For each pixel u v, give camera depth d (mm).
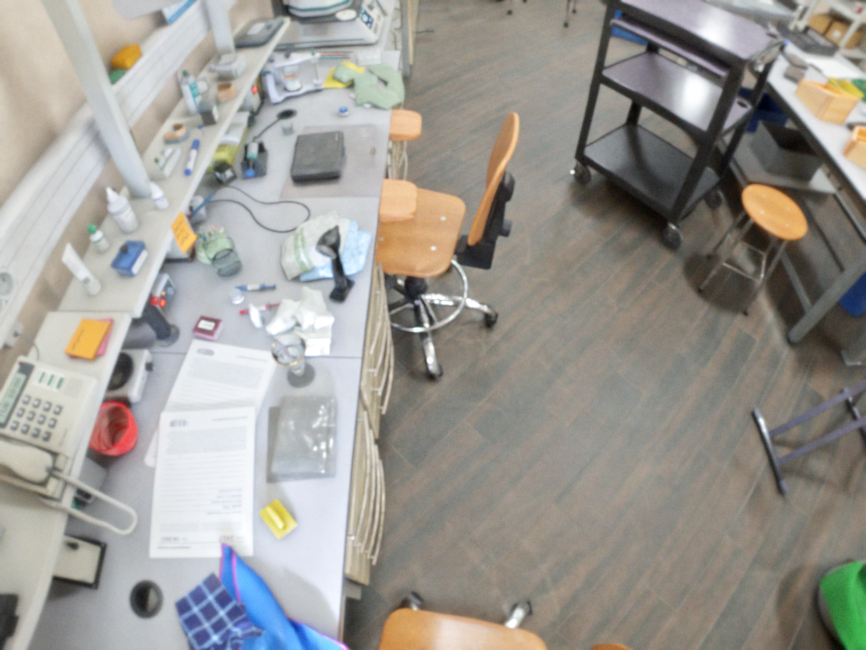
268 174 1360
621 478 1654
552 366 1926
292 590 744
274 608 704
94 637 666
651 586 1424
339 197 1293
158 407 936
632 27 1737
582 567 1479
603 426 1773
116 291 854
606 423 1780
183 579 742
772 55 1577
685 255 2279
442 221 1660
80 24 667
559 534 1548
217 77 1340
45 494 584
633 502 1601
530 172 2625
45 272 813
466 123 2905
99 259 905
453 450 1731
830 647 1242
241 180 1348
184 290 1114
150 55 1021
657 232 2368
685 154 2460
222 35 1322
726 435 1730
